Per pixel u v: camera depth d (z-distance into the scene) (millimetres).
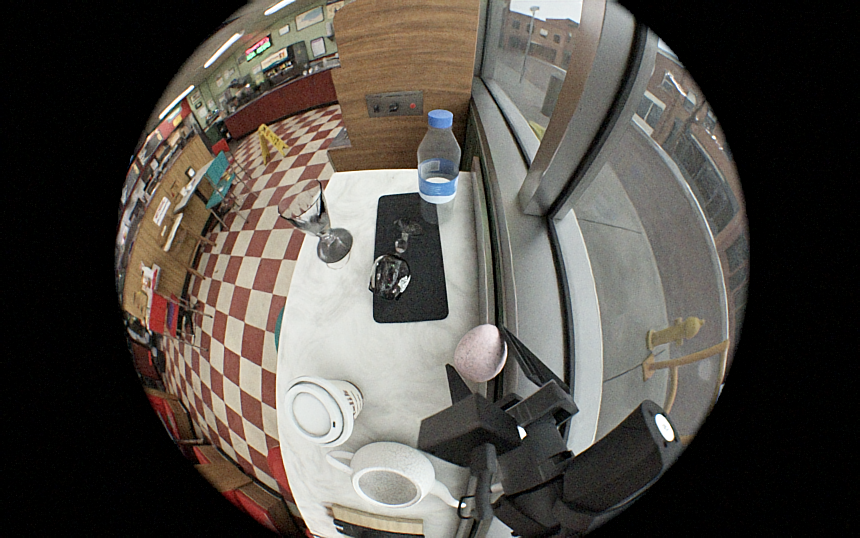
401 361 282
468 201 418
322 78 2149
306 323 301
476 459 59
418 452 193
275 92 2076
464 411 77
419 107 561
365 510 127
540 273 245
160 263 631
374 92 500
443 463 201
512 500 52
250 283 1258
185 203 790
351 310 316
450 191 305
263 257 1369
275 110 2469
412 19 255
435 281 336
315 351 281
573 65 94
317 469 170
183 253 1079
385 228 381
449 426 73
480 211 346
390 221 388
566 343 203
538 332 212
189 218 1139
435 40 329
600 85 85
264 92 1990
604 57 54
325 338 292
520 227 277
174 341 774
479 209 354
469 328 306
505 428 71
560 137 162
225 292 1200
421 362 282
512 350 157
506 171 331
